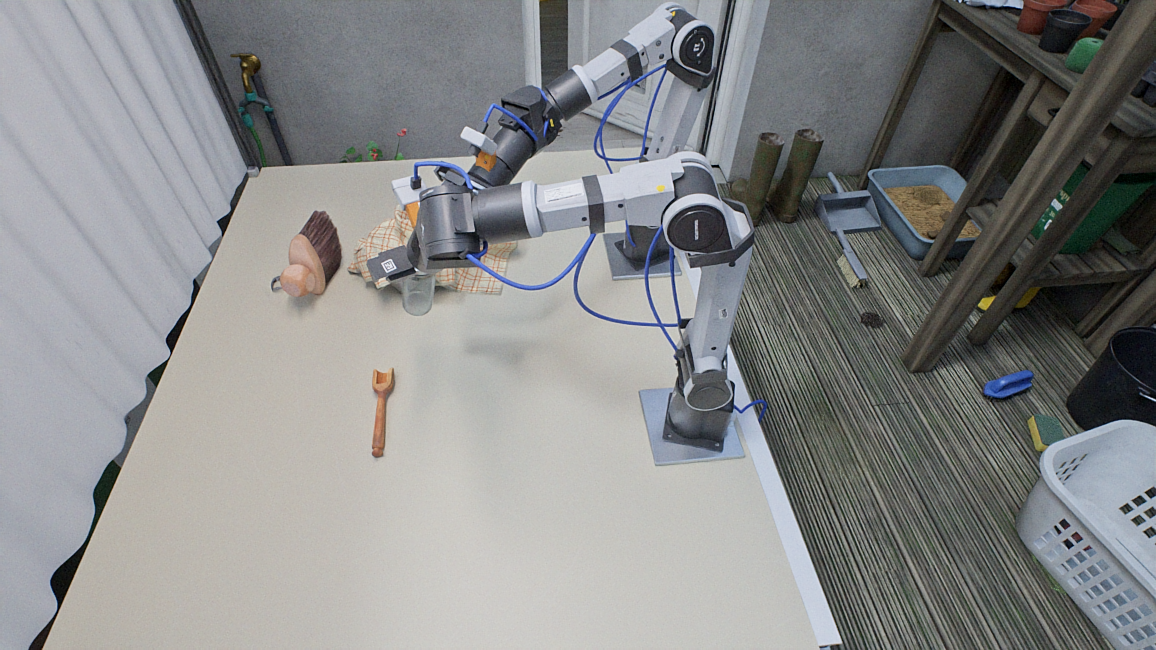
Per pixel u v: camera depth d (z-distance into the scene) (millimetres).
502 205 600
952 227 2090
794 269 2292
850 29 2228
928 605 1471
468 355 1017
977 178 1960
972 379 1939
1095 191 1575
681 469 873
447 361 1008
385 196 1323
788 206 2428
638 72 876
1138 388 1606
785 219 2469
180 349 1024
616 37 2720
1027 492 1675
